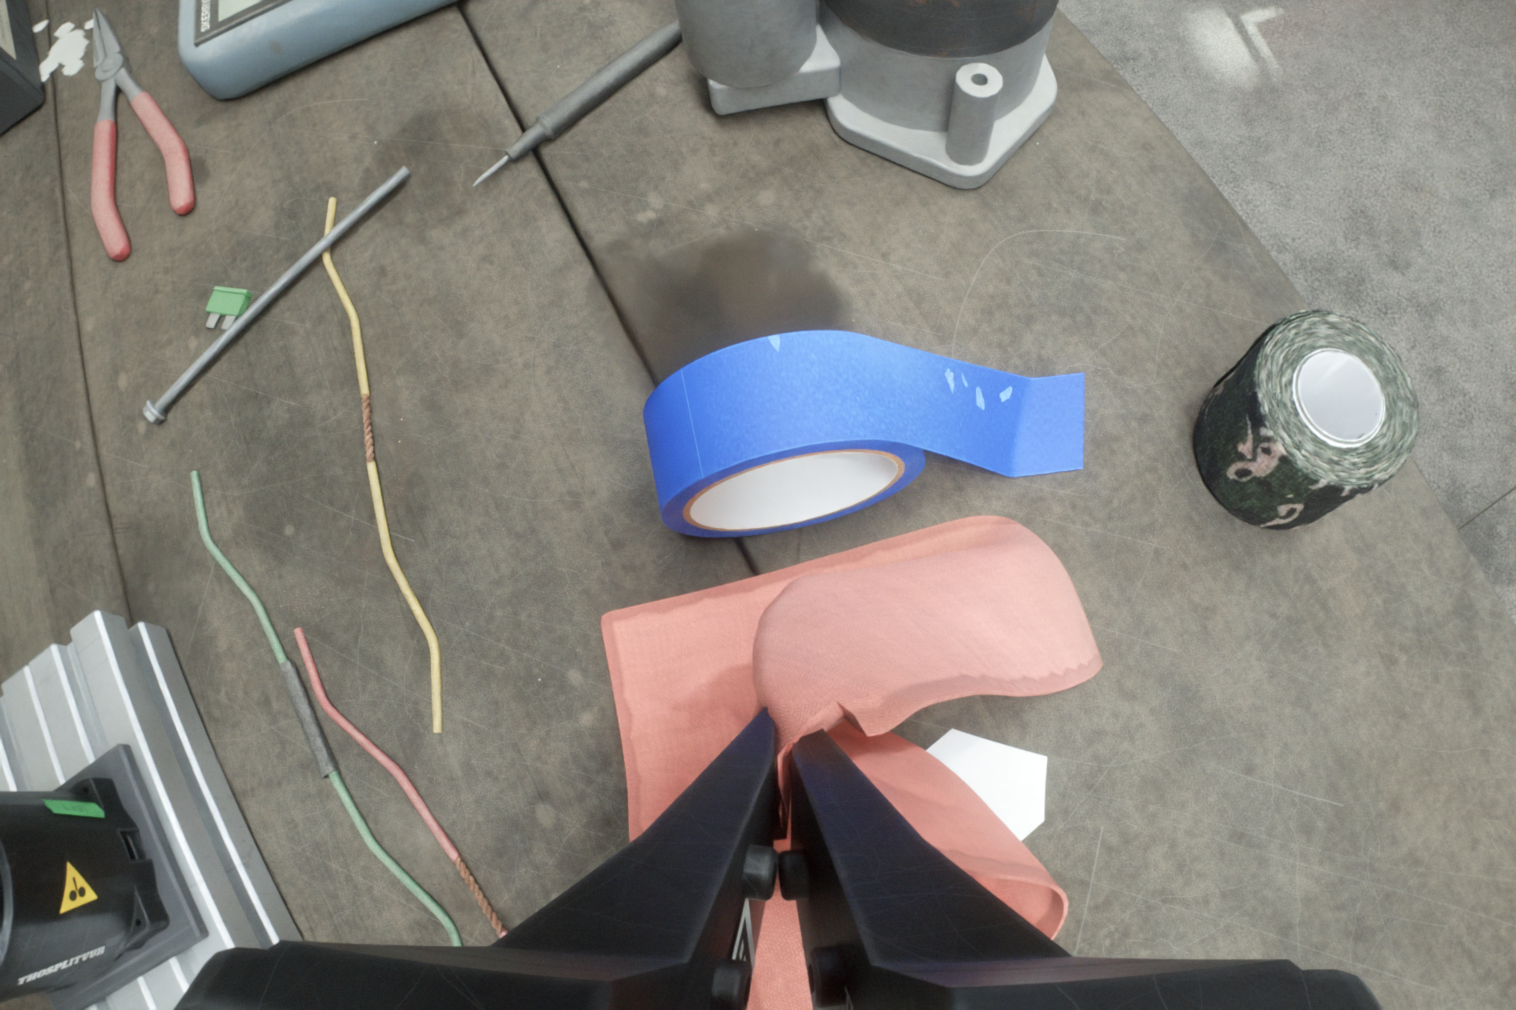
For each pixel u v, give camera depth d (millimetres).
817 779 99
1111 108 330
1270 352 241
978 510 291
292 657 303
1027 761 264
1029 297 310
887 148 323
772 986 167
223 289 346
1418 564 268
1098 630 276
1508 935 230
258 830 286
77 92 408
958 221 322
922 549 287
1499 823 240
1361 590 268
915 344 310
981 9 257
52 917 194
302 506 319
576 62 363
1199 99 1352
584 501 307
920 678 139
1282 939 241
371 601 305
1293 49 1365
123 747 252
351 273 345
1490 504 1120
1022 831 256
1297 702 261
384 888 277
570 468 311
